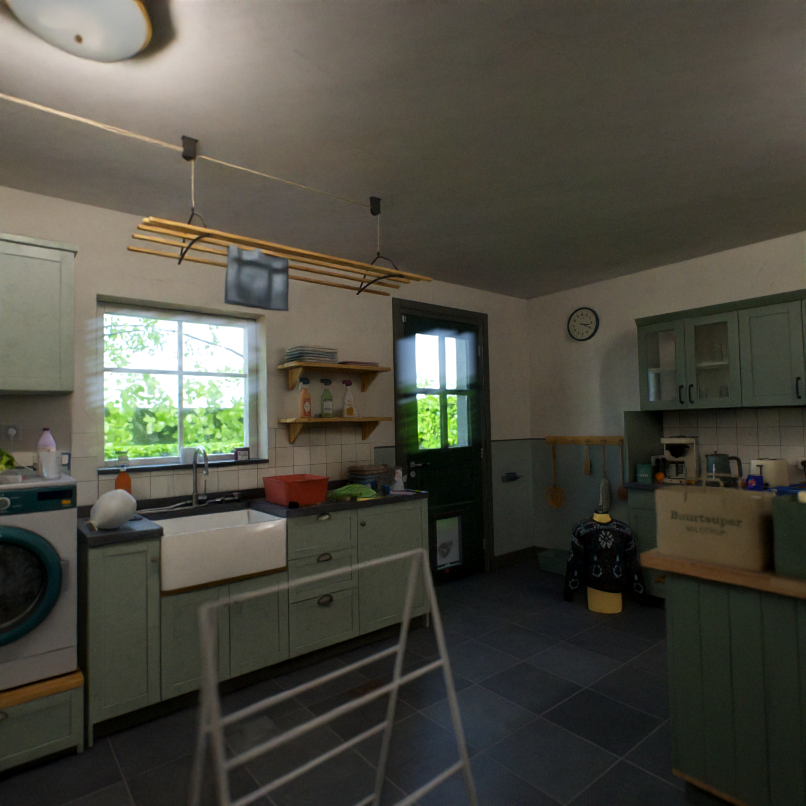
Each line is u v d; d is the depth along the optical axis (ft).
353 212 9.940
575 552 12.144
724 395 12.671
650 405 13.016
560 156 8.008
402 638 4.605
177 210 9.671
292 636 9.329
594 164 8.282
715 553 5.779
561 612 12.139
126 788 6.497
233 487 10.797
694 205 9.967
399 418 13.642
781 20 5.354
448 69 5.983
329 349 11.541
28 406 8.674
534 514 17.109
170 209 9.620
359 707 8.244
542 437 16.872
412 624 11.390
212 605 3.240
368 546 10.487
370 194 9.180
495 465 16.051
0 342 7.582
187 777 6.677
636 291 14.440
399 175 8.504
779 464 10.776
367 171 8.346
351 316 12.871
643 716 7.819
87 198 9.090
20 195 8.720
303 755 7.071
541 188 9.094
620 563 11.938
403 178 8.611
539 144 7.647
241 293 7.590
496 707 8.156
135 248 7.332
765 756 5.389
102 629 7.464
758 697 5.440
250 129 7.098
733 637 5.624
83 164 7.930
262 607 9.022
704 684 5.849
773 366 11.001
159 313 10.534
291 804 6.159
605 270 14.170
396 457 13.534
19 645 6.986
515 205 9.784
